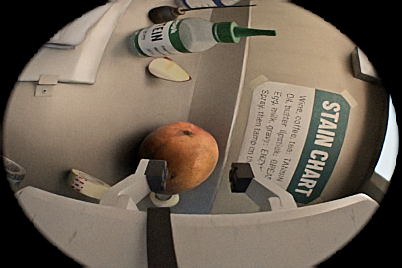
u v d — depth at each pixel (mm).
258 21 285
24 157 108
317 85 269
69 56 112
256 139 345
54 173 147
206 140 239
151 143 221
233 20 286
